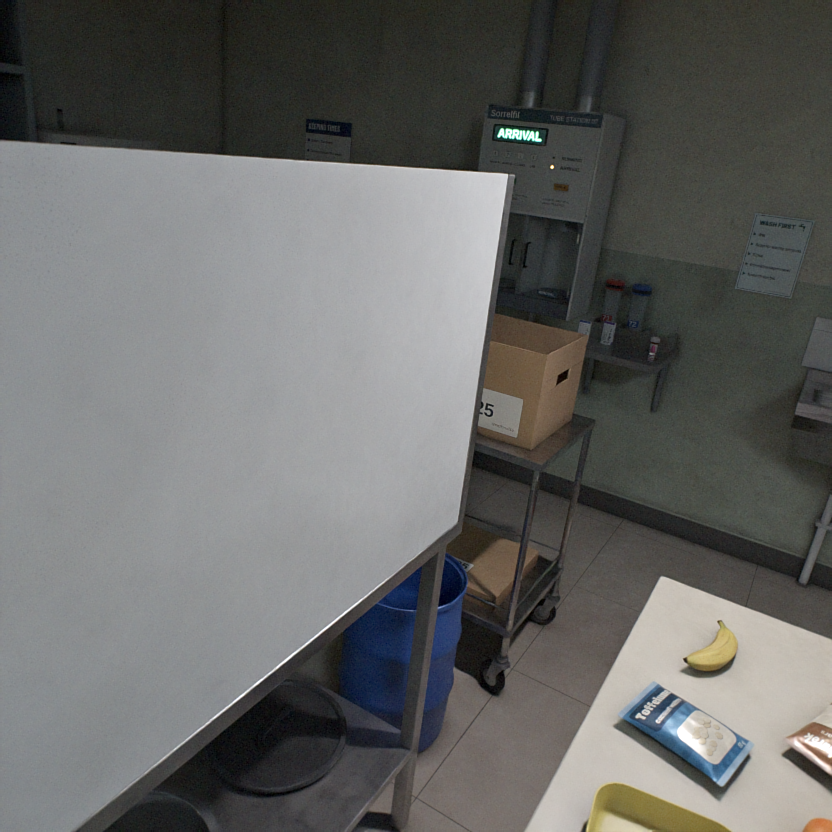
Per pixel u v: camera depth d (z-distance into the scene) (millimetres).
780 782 1019
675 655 1263
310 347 825
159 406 654
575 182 2771
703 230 2821
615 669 1210
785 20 2499
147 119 3572
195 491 727
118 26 3306
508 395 1913
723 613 1402
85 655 662
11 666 595
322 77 3560
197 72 3746
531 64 2823
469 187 1046
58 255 529
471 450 1339
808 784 1021
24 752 632
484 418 1973
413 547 1239
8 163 480
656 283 2971
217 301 679
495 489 3475
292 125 3735
